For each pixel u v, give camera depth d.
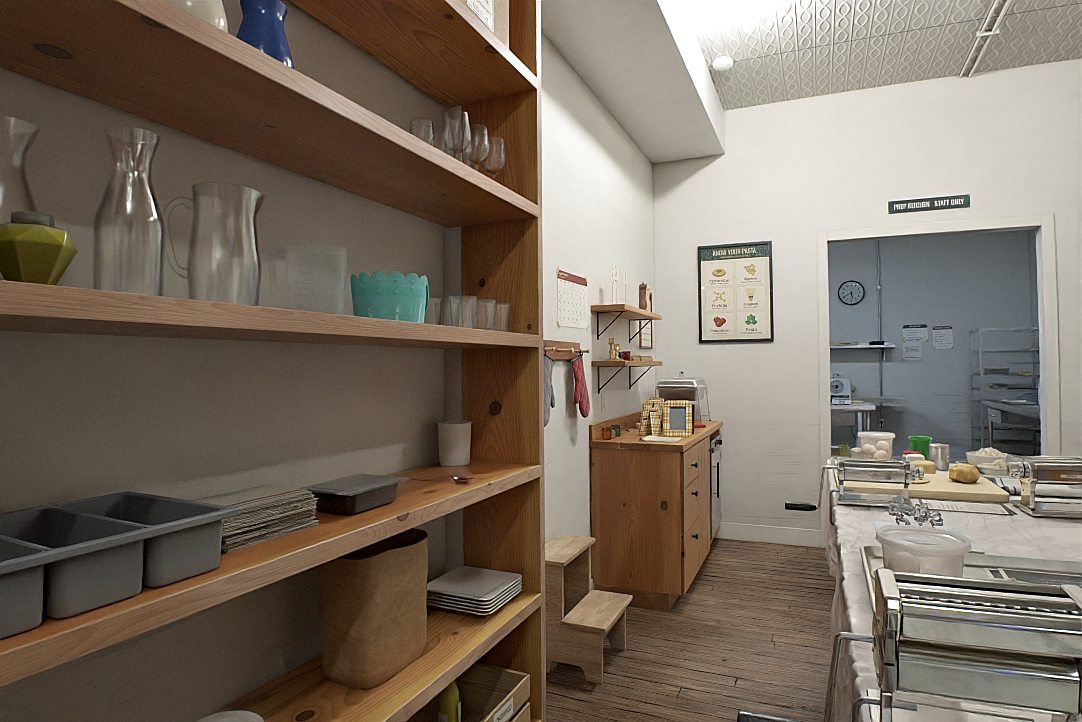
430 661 1.470
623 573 3.316
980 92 3.922
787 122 4.433
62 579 0.718
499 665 1.980
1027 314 7.075
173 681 1.172
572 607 2.884
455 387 2.065
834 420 5.984
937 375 7.469
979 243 7.293
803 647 2.764
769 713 2.233
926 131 4.056
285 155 1.340
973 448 7.292
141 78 0.959
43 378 0.979
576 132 3.296
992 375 6.514
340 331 1.124
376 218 1.772
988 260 7.251
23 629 0.676
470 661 1.523
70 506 0.960
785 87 4.216
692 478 3.408
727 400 4.590
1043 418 3.802
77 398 1.028
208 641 1.247
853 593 1.038
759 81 4.130
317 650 1.528
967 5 3.169
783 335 4.431
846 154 4.266
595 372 3.515
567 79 3.187
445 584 1.856
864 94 4.219
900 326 7.650
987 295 7.253
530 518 1.941
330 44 1.602
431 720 1.888
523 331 1.960
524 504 1.950
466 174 1.543
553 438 2.942
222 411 1.296
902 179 4.117
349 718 1.220
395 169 1.452
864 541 1.342
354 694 1.314
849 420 5.928
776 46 3.660
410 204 1.769
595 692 2.414
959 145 3.973
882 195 4.168
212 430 1.273
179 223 1.209
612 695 2.389
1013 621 0.531
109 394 1.079
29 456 0.957
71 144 1.020
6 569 0.651
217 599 0.877
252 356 1.370
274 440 1.423
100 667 1.046
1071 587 0.570
